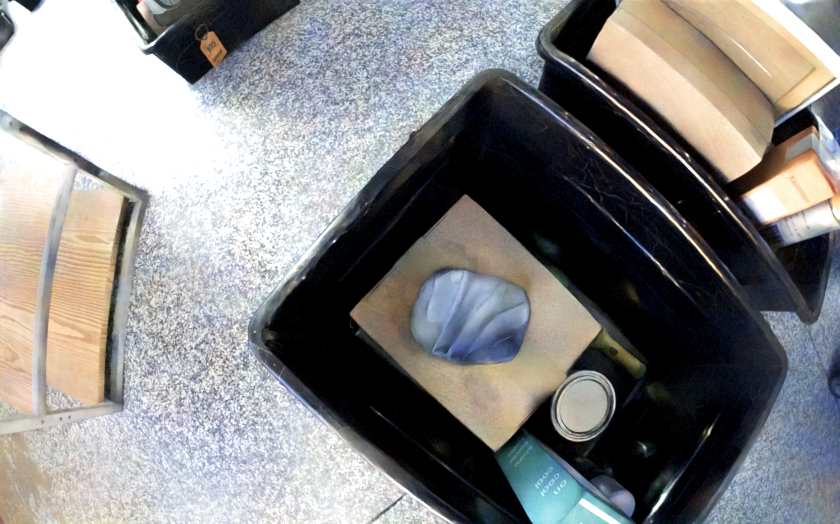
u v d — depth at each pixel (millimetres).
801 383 581
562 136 390
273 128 730
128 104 775
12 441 649
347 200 697
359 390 436
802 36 152
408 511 608
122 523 612
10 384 417
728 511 551
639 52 320
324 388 365
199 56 692
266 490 623
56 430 652
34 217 461
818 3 814
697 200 386
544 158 446
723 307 365
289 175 711
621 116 373
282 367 346
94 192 668
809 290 336
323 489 620
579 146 382
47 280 447
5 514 605
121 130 762
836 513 470
